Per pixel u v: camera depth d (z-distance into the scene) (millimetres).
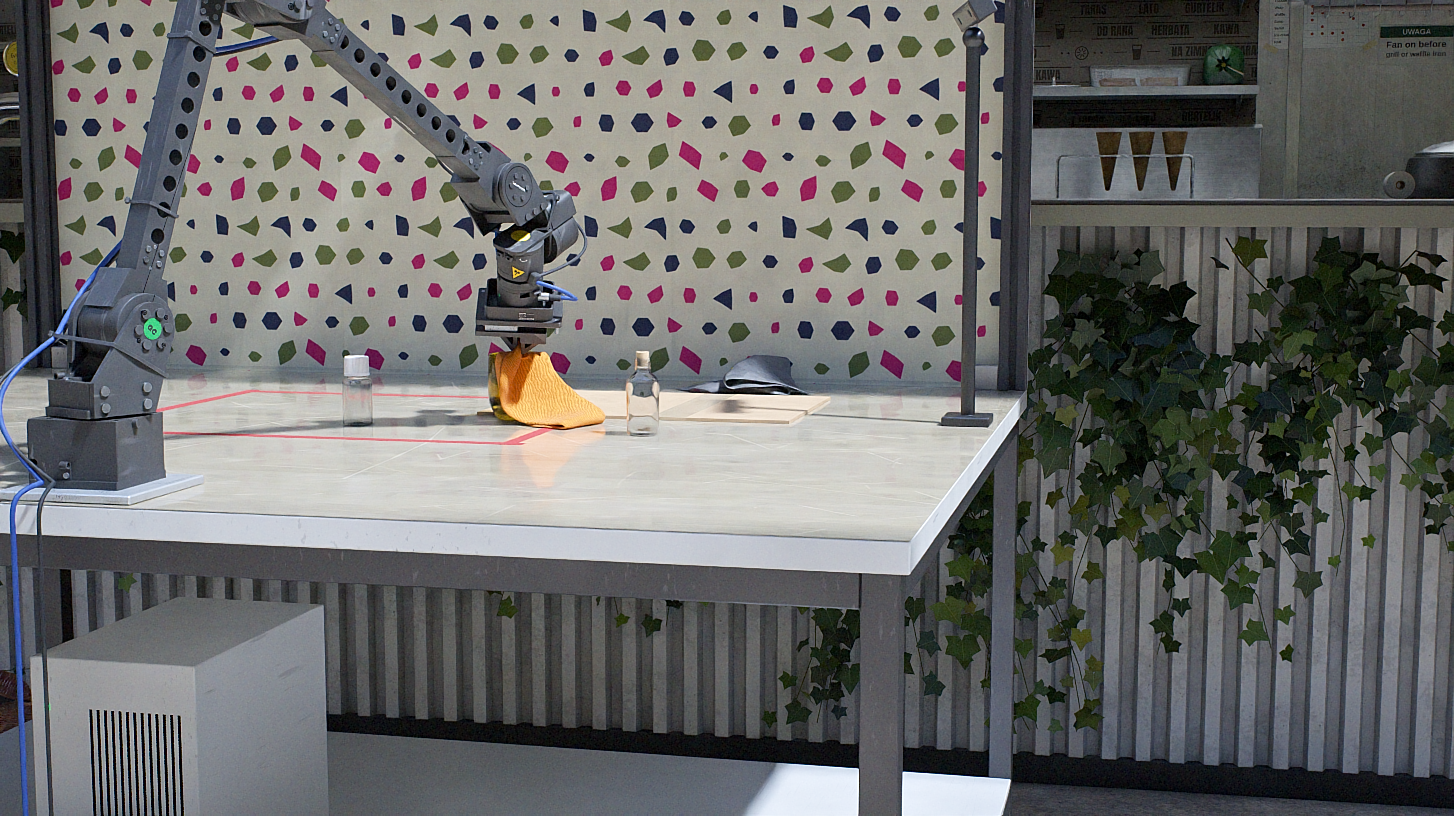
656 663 3722
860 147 2862
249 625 2519
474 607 3785
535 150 2980
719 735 3714
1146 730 3546
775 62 2877
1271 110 5813
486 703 3805
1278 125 5814
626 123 2941
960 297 2853
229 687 2387
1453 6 3508
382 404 2626
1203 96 5710
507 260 2293
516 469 2004
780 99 2882
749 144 2900
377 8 3013
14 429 2344
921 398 2708
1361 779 3475
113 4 3117
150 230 1856
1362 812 3429
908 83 2835
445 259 3035
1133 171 5883
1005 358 2809
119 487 1800
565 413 2393
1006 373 2811
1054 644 3575
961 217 2839
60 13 3140
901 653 1629
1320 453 3372
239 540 1733
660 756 2990
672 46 2911
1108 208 3216
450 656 3807
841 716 3596
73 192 3173
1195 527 3406
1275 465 3347
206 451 2144
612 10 2926
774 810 2728
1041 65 5938
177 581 3930
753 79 2888
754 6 2875
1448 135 5720
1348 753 3477
